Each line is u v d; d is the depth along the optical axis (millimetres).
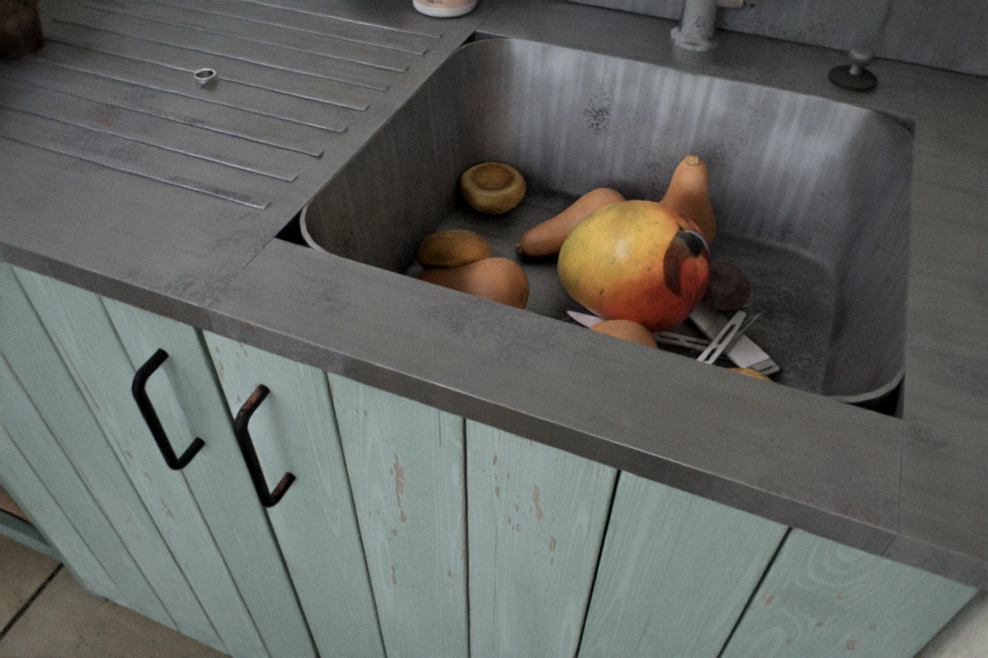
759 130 772
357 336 506
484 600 683
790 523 436
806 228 814
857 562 452
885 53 782
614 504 509
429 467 568
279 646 1027
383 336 506
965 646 452
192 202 607
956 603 442
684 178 743
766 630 538
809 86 745
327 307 525
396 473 593
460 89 820
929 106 721
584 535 547
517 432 479
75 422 780
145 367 593
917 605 456
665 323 684
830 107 732
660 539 514
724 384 480
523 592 643
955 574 411
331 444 602
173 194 614
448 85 794
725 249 833
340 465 620
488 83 840
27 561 1362
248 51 787
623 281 667
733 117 774
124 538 977
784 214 816
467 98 836
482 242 763
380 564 719
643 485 482
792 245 832
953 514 416
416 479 587
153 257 560
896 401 488
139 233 579
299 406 582
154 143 662
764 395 474
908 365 492
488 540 607
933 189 627
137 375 589
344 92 729
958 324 518
